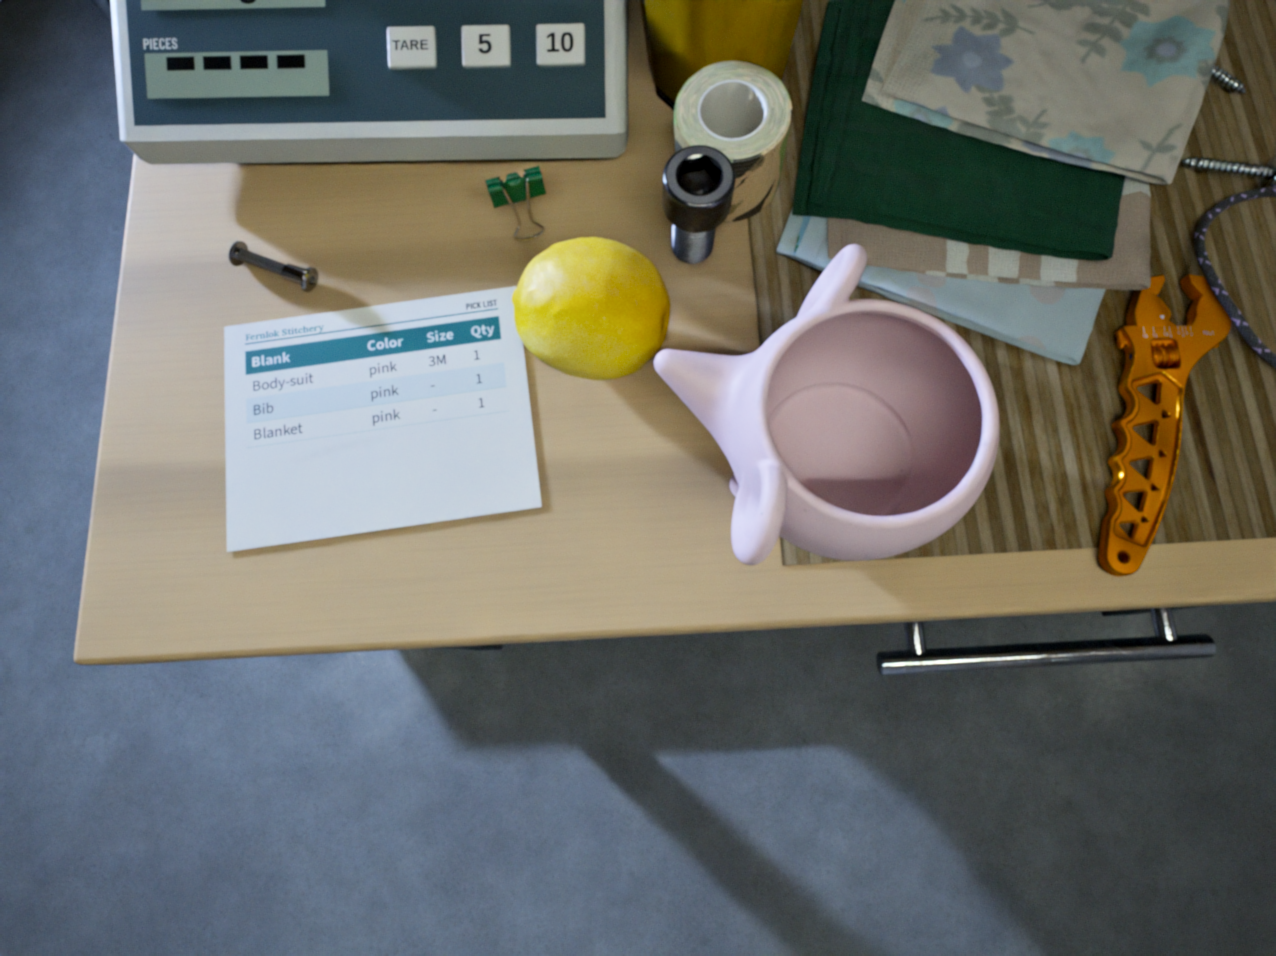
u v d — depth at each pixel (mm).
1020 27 403
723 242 392
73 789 1045
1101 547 345
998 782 1020
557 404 373
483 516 360
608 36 370
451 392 374
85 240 1250
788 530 301
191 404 377
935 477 336
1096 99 386
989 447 282
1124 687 1045
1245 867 989
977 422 307
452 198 402
